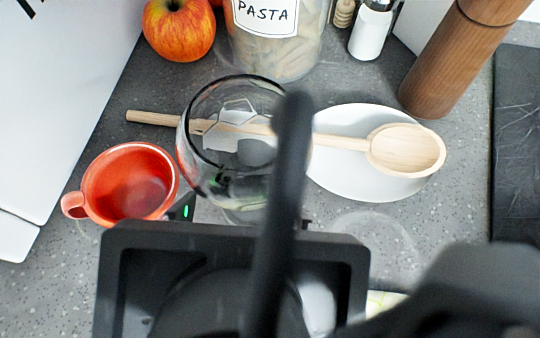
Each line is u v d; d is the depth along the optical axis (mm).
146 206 337
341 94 393
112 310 138
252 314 63
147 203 338
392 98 390
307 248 142
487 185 349
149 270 151
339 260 143
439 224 333
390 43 421
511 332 77
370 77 402
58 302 309
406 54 414
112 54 364
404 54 414
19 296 312
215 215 338
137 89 397
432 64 321
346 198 344
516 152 356
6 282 316
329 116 361
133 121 376
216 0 414
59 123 311
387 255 322
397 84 397
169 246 138
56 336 299
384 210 339
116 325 142
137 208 336
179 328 94
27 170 287
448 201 342
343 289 152
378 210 339
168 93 395
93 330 138
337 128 363
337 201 343
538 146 358
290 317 105
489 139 369
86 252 326
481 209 339
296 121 58
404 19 400
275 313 63
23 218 300
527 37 421
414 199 343
